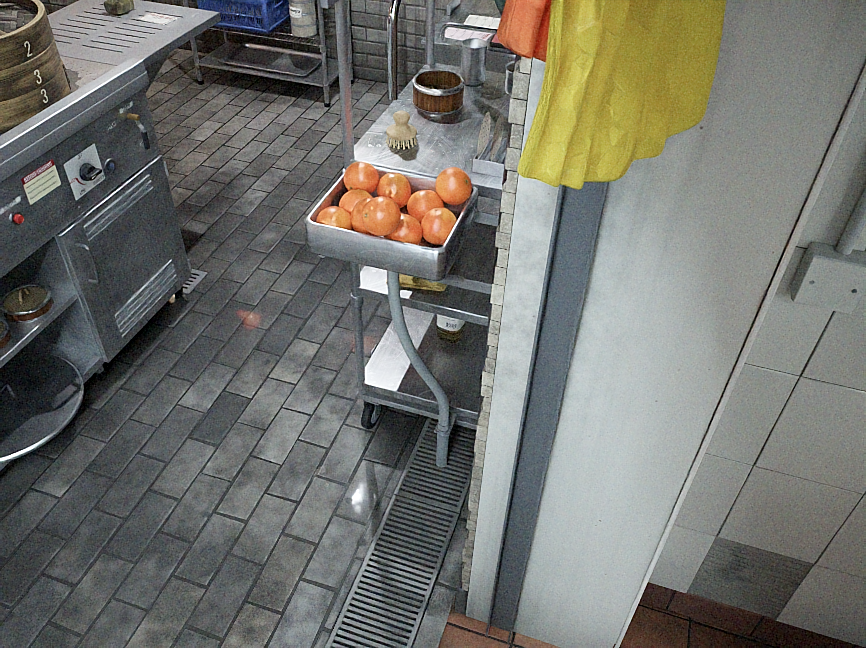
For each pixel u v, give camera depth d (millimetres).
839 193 1047
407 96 1901
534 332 1159
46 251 2052
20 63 1816
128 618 1796
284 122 3780
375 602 1843
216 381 2397
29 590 1846
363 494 2086
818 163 854
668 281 1020
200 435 2230
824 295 1106
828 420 1309
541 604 1673
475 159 1600
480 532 1566
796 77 803
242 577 1886
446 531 2009
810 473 1402
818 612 1659
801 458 1385
